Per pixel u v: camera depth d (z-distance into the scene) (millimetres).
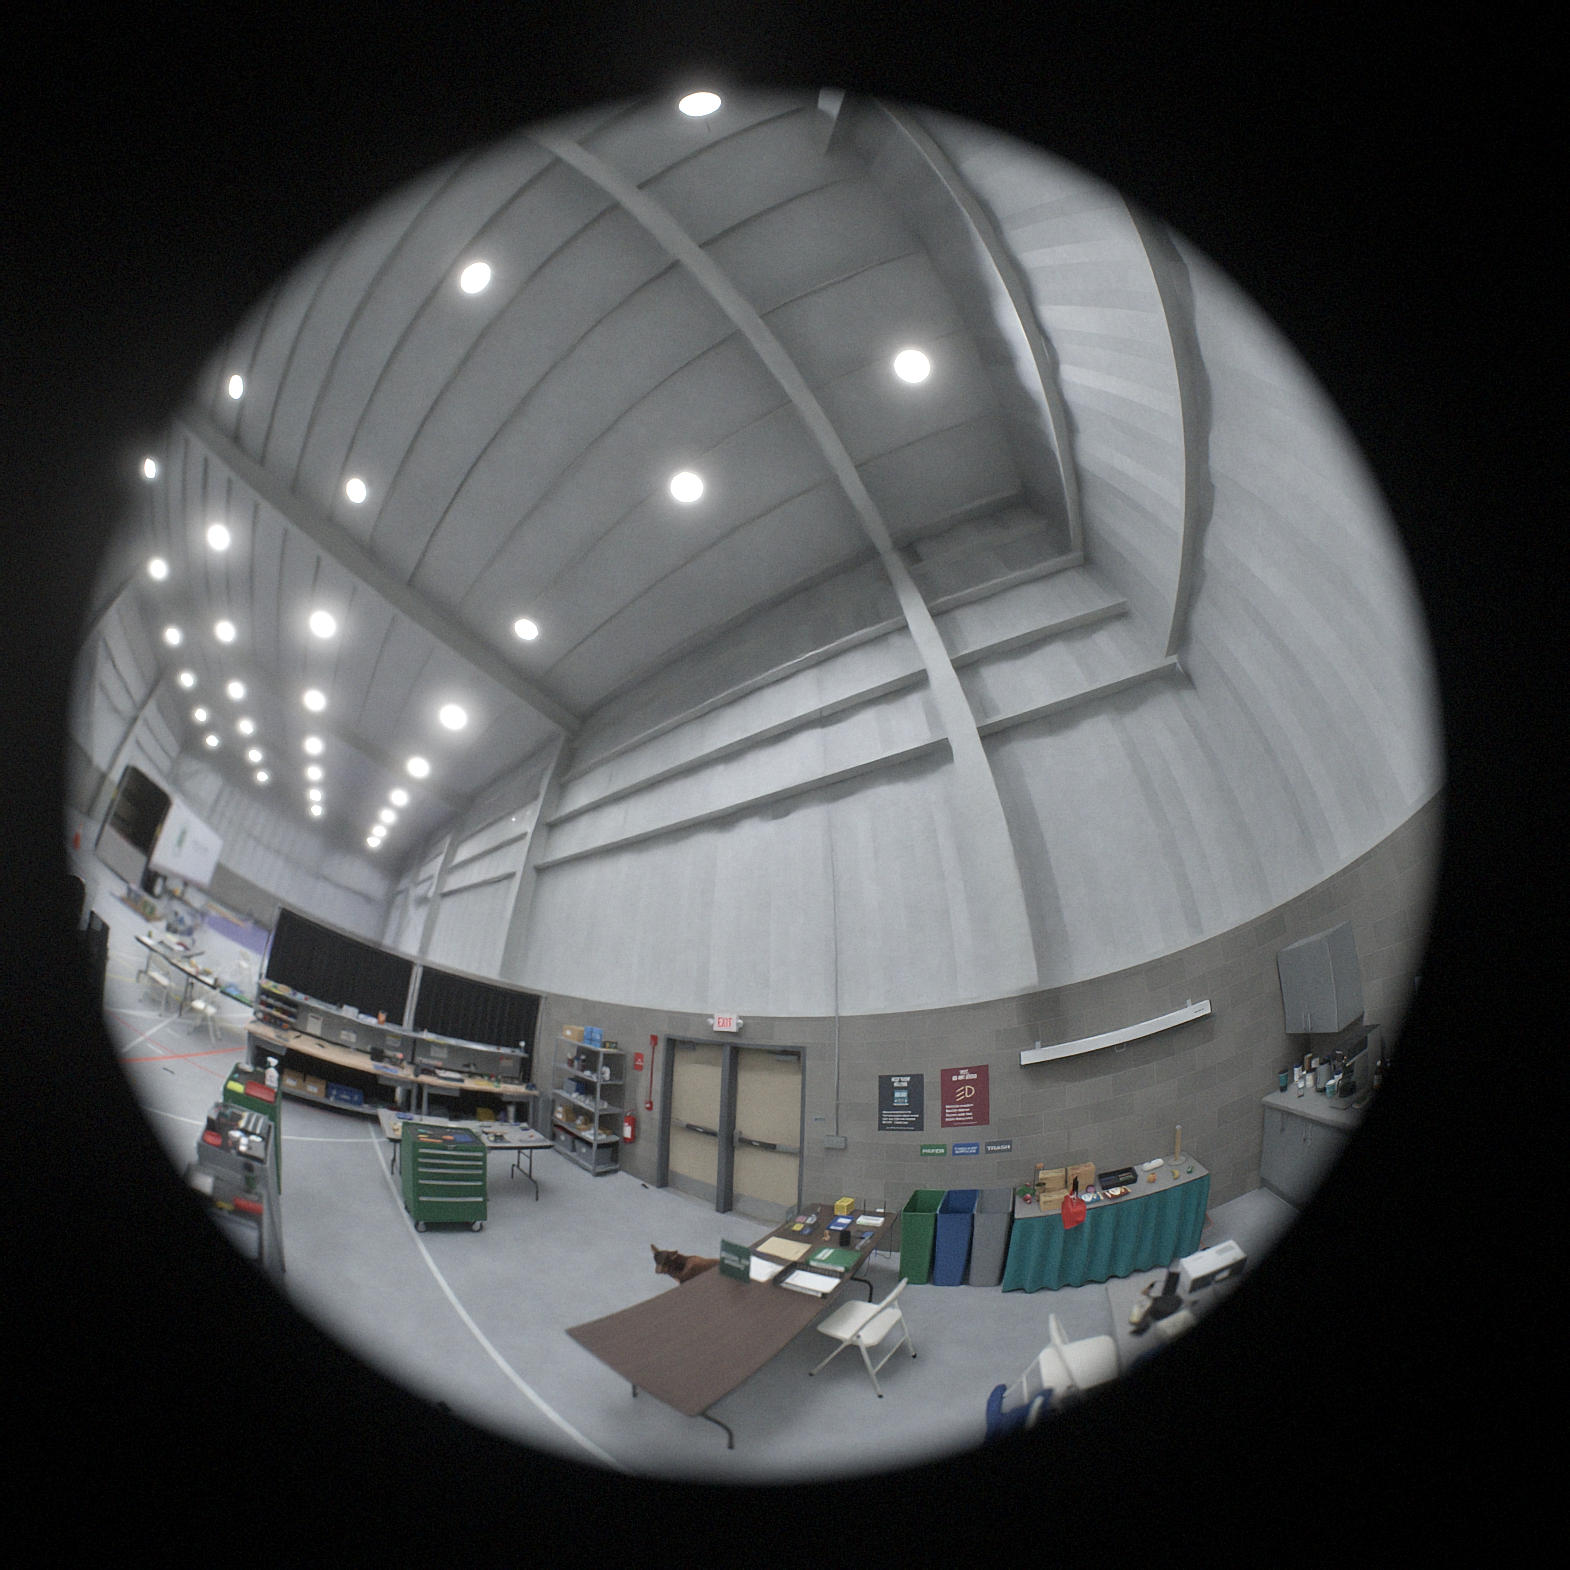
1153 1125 1385
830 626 6701
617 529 6501
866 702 5383
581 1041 4799
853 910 4177
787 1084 3559
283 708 9859
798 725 5930
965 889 3540
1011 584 4725
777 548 6905
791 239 2146
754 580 7536
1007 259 1190
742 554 7039
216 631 5297
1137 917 2422
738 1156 3331
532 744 12233
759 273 2678
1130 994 2096
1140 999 2018
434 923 12645
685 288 2863
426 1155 1582
